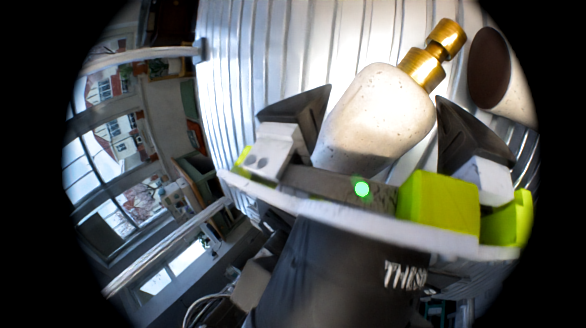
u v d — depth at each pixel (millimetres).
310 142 77
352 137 87
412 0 55
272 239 271
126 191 730
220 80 236
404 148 78
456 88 77
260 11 131
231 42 179
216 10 155
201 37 192
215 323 104
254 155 63
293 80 165
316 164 118
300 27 126
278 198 51
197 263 1081
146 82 649
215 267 1160
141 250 841
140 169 881
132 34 332
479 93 51
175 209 839
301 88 166
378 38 97
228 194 474
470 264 113
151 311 401
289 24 138
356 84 80
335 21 111
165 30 396
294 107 63
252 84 207
